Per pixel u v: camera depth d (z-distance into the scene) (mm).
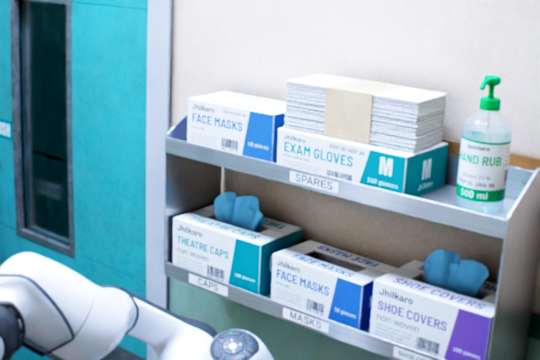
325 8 1471
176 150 1533
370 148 1298
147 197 1815
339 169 1339
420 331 1305
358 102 1310
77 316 1118
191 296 1803
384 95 1289
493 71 1304
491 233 1186
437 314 1281
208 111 1513
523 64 1272
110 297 1187
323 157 1354
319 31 1488
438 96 1306
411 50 1385
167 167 1562
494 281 1370
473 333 1247
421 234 1440
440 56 1355
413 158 1275
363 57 1444
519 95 1286
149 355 1913
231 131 1491
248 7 1573
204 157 1495
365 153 1303
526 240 1241
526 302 1300
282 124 1455
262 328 1695
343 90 1321
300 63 1526
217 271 1548
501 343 1251
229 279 1534
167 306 1850
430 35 1359
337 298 1402
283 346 1670
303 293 1449
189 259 1584
